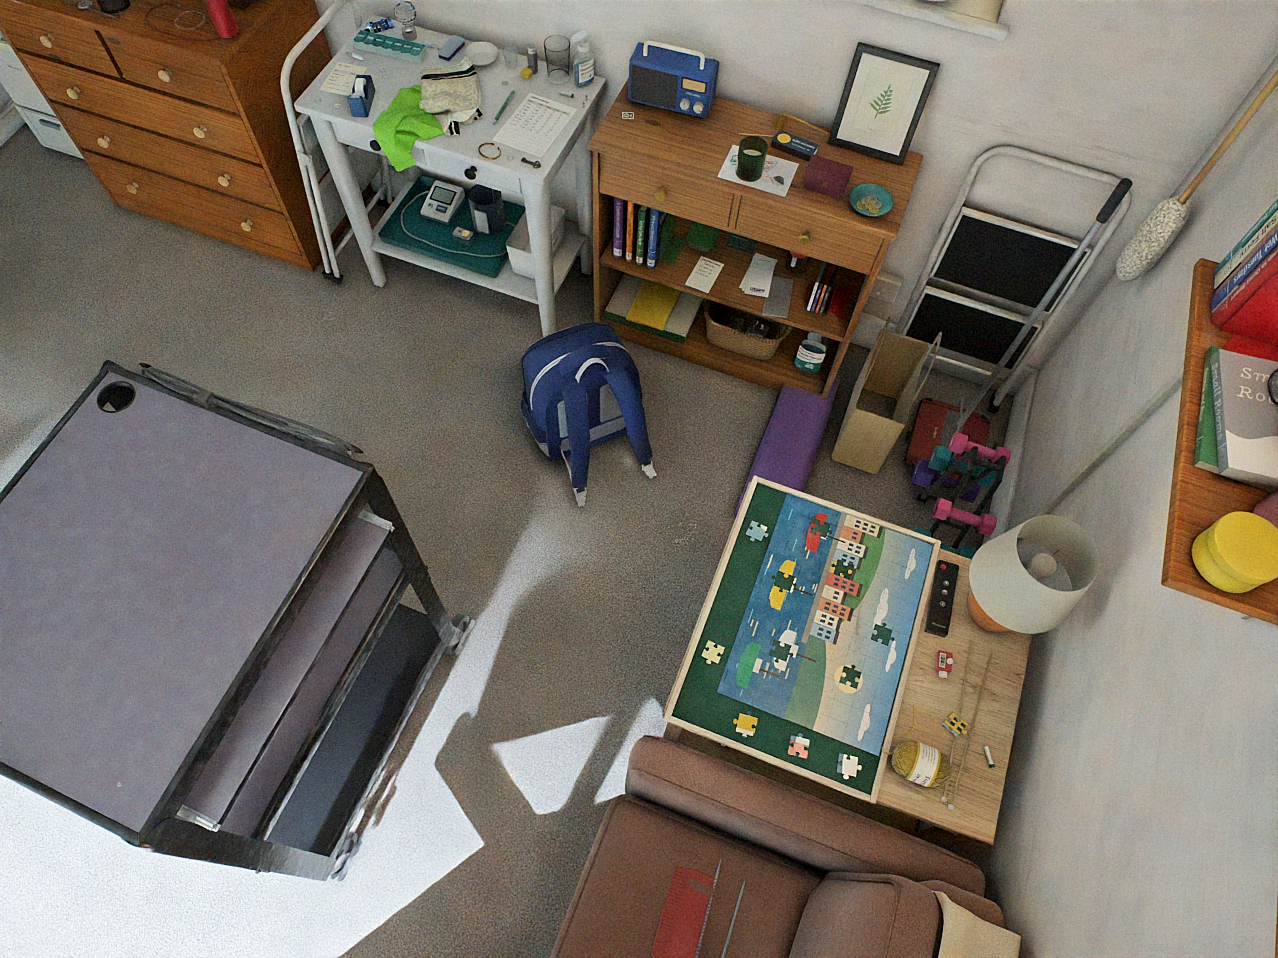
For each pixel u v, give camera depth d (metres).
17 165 3.252
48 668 1.308
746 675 1.774
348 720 2.125
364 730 2.114
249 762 1.337
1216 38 1.749
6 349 2.856
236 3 2.339
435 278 3.025
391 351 2.877
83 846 2.155
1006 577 1.617
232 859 1.479
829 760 1.700
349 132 2.391
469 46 2.414
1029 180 2.187
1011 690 1.778
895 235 2.087
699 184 2.195
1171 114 1.913
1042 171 2.152
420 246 2.827
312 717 1.660
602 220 2.484
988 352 2.616
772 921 1.722
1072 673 1.678
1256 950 0.936
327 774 2.065
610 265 2.600
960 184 2.274
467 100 2.292
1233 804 1.066
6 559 1.388
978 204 2.304
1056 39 1.874
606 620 2.459
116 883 2.118
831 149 2.220
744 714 1.739
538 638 2.431
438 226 2.868
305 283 3.005
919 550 1.910
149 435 1.500
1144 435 1.739
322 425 2.740
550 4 2.284
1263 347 1.198
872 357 2.706
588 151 2.545
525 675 2.381
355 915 2.098
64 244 3.072
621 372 2.392
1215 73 1.806
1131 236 2.207
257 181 2.690
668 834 1.794
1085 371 2.257
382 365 2.850
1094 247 2.237
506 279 2.771
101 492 1.447
